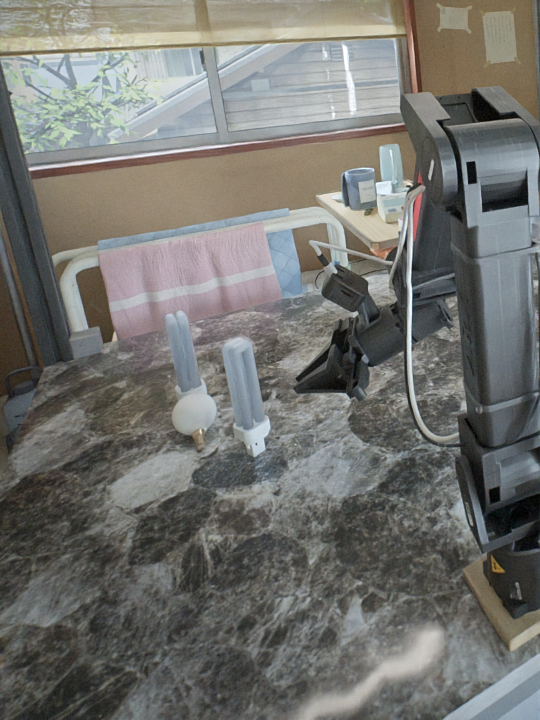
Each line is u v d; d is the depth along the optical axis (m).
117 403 0.825
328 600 0.499
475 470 0.465
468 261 0.414
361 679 0.433
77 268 1.091
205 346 0.980
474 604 0.486
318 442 0.709
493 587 0.477
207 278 1.199
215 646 0.465
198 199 2.342
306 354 0.929
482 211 0.405
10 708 0.429
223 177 2.374
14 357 2.131
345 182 2.077
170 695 0.431
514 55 2.945
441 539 0.554
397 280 0.635
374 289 1.178
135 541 0.576
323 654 0.453
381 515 0.588
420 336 0.672
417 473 0.645
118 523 0.601
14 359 2.132
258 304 1.262
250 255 1.235
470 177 0.406
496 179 0.400
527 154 0.406
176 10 2.209
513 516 0.487
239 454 0.697
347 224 1.887
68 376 0.911
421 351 0.914
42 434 0.764
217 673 0.444
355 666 0.442
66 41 2.068
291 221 1.276
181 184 2.303
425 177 0.429
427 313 0.661
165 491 0.643
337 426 0.738
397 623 0.474
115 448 0.724
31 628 0.491
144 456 0.705
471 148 0.392
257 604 0.499
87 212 2.164
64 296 1.090
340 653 0.453
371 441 0.704
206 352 0.959
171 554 0.558
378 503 0.605
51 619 0.498
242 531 0.580
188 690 0.433
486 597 0.480
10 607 0.513
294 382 0.849
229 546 0.563
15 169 0.882
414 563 0.529
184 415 0.717
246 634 0.473
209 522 0.594
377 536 0.562
